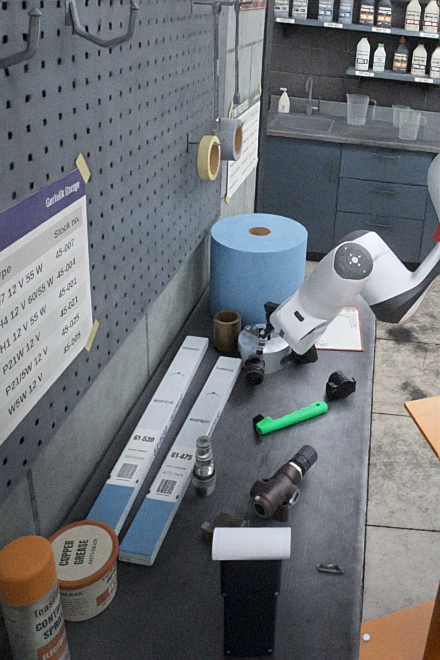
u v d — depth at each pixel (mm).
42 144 731
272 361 1331
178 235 1332
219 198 1673
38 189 731
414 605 1658
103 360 973
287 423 1167
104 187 926
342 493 1019
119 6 908
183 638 735
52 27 723
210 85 1467
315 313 1012
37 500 805
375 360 2908
